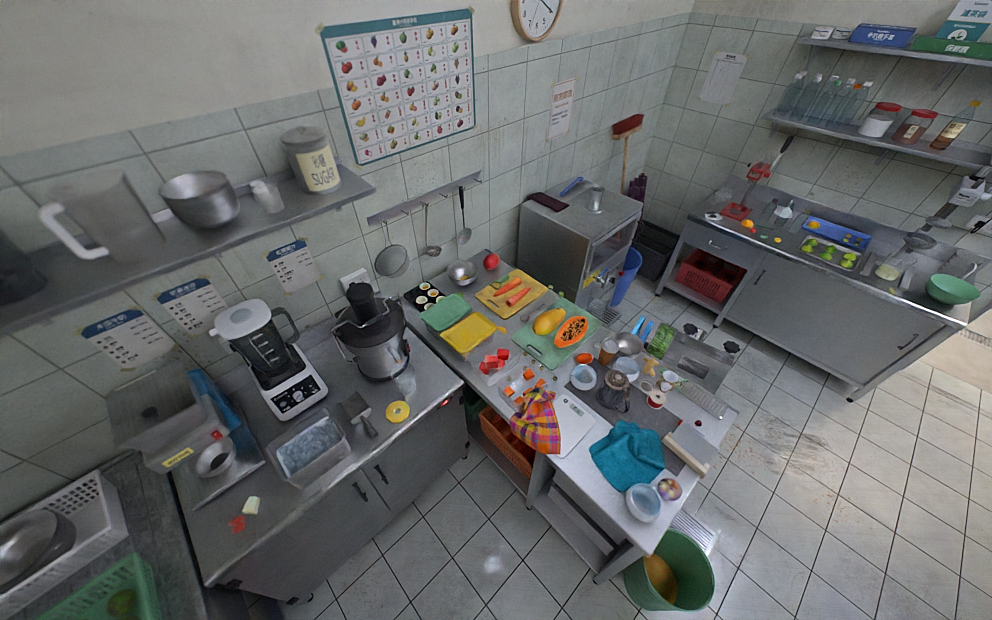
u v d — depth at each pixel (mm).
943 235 2106
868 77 2021
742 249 2390
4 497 1156
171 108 959
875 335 2125
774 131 2432
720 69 2485
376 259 1660
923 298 1923
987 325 2865
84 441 1233
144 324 1174
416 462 1638
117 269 902
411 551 1815
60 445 1189
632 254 2902
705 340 2768
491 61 1566
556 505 1807
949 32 1708
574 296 2180
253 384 1528
